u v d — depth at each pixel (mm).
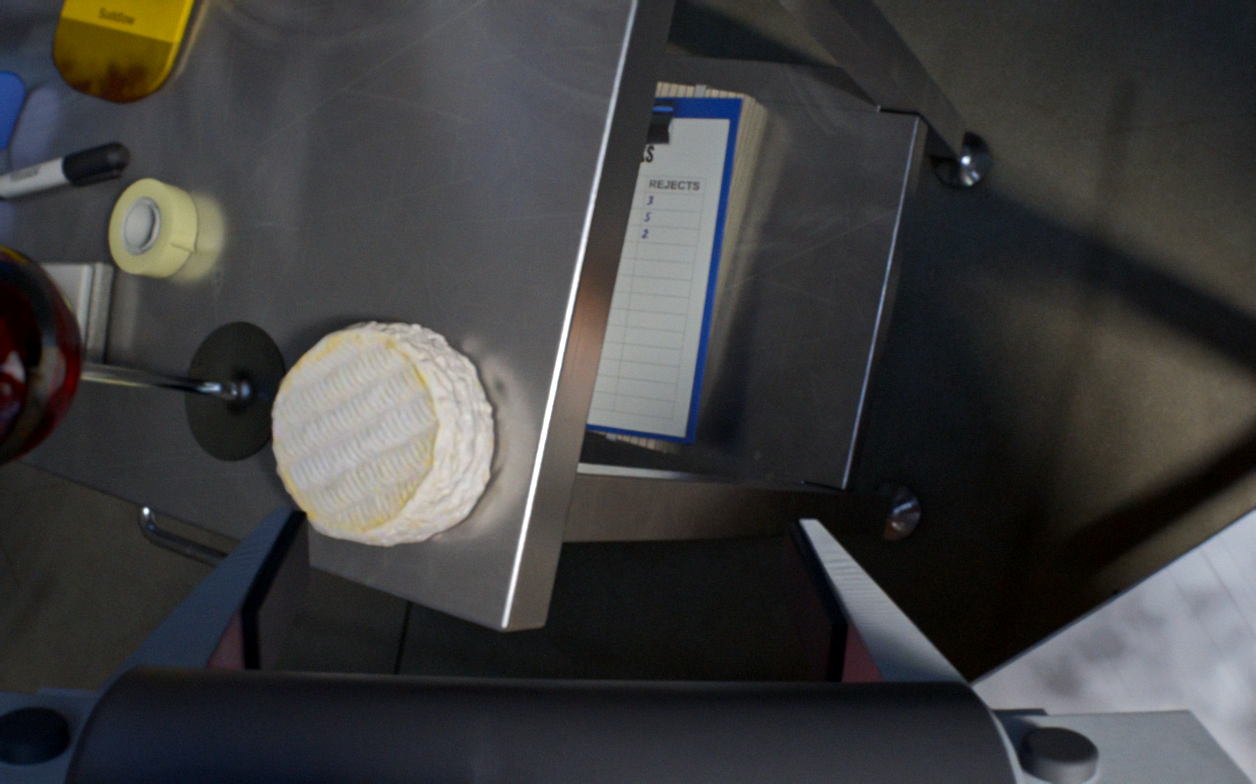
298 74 695
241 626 143
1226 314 1239
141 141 750
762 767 71
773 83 1217
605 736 73
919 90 1129
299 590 168
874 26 997
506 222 623
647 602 1506
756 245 1211
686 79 1260
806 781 70
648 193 1198
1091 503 1286
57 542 1989
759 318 1204
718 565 1469
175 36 735
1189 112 1270
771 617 1434
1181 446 1250
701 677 1466
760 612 1441
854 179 1172
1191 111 1269
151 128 747
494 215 626
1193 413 1247
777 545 1439
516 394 612
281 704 73
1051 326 1321
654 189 1195
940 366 1372
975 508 1341
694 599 1479
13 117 808
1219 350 1240
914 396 1382
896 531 1364
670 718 74
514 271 618
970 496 1345
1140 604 465
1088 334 1302
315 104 687
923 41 1409
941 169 1375
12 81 795
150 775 68
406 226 650
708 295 1163
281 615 156
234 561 153
